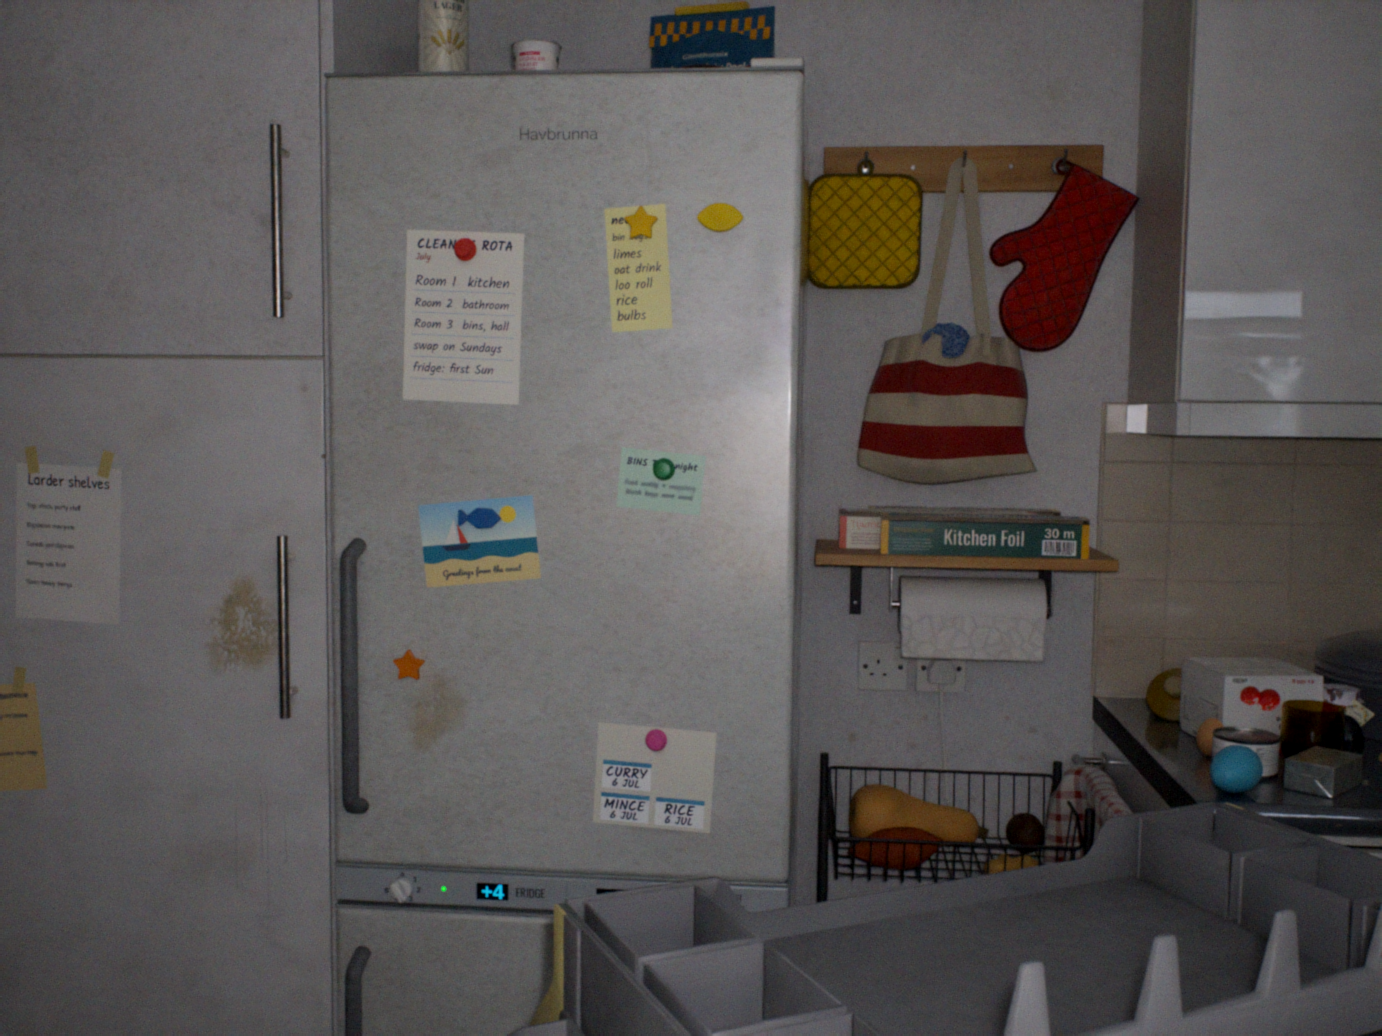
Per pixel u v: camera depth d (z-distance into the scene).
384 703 1.670
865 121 2.192
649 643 1.628
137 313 1.712
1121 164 2.157
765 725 1.623
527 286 1.605
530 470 1.624
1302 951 1.003
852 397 2.234
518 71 1.584
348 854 1.692
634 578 1.623
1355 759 1.680
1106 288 2.176
